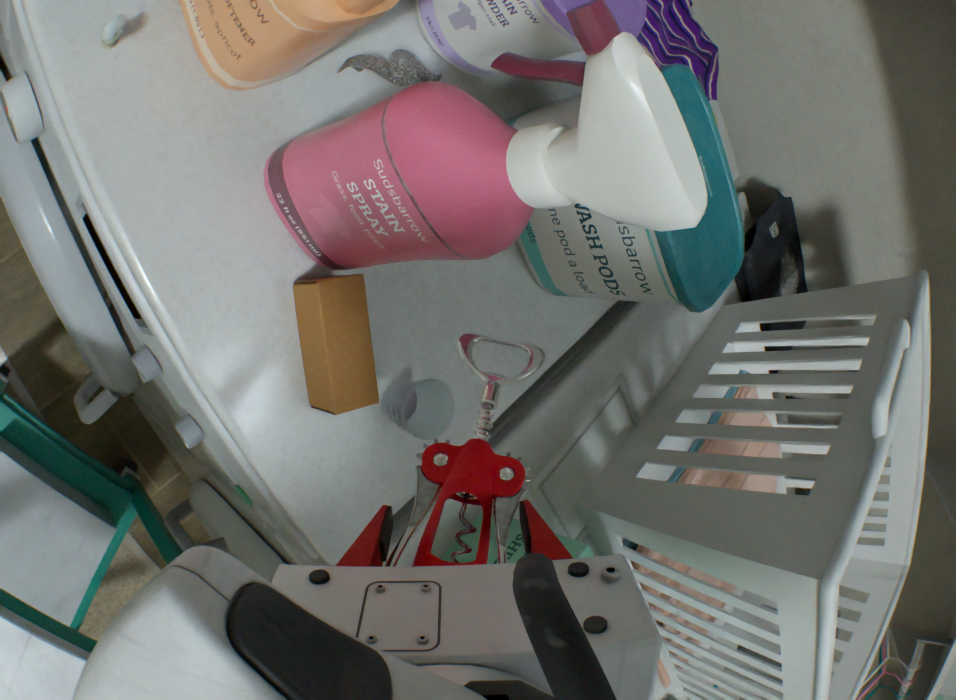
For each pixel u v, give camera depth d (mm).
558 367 583
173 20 299
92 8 261
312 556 420
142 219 305
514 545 447
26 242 424
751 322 690
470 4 377
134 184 300
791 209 844
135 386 619
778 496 441
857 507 373
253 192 352
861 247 847
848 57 688
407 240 292
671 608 562
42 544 746
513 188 233
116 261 319
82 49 262
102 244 322
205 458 604
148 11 286
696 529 462
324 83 377
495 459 275
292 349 378
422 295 444
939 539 992
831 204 847
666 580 643
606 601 150
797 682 455
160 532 799
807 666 425
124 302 377
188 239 326
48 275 438
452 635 139
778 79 790
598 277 464
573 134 211
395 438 435
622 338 610
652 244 407
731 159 770
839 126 764
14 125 284
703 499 488
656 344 654
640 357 634
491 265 487
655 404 652
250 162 349
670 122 189
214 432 382
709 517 466
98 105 277
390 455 433
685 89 403
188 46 309
